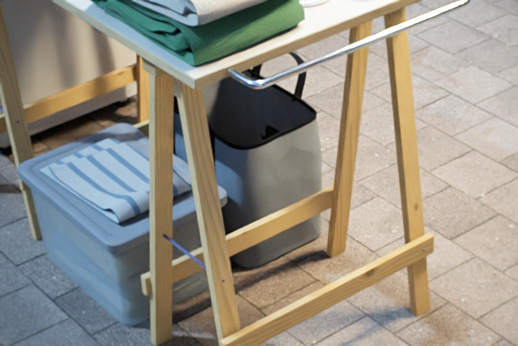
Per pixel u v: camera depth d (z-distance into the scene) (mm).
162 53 2215
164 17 2192
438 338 2770
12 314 2894
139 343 2796
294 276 2972
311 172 2970
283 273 2983
